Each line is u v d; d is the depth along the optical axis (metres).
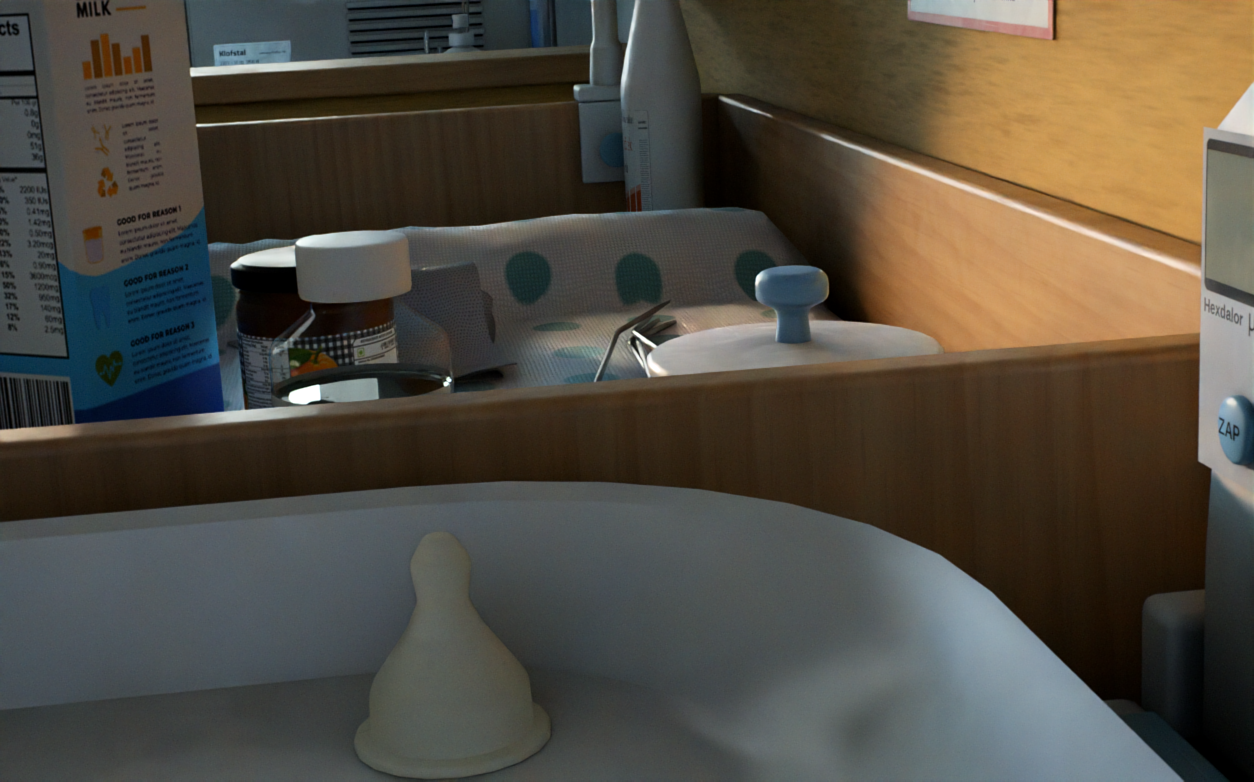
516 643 0.421
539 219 1.096
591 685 0.409
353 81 1.735
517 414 0.469
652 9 1.272
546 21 2.806
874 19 1.053
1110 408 0.491
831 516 0.394
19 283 0.738
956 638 0.340
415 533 0.427
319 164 1.385
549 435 0.471
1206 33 0.641
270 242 1.073
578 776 0.366
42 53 0.707
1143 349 0.492
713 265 1.068
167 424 0.465
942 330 0.890
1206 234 0.407
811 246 1.145
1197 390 0.493
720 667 0.395
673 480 0.478
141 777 0.376
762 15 1.344
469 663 0.374
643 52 1.270
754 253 1.076
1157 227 0.694
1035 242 0.755
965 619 0.339
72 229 0.721
